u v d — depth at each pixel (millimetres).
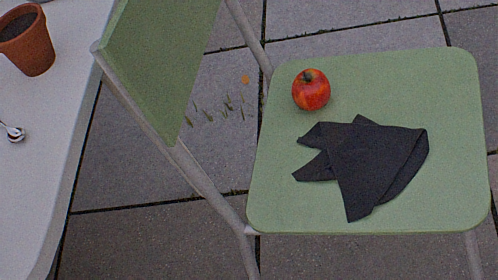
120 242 1427
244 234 908
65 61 805
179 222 1453
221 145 1612
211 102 1729
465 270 1279
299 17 1940
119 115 1742
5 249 591
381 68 1083
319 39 1853
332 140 970
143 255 1395
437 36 1796
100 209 1509
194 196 1505
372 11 1913
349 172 917
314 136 992
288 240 1386
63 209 647
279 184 936
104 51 624
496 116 1561
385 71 1076
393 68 1079
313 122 1016
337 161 928
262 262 1353
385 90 1045
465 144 945
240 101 1717
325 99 1013
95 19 864
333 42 1836
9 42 722
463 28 1806
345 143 952
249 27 1051
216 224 1438
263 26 1938
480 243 1319
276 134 1008
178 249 1398
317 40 1851
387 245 1347
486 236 1329
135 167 1594
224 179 1531
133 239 1430
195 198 1500
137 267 1372
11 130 714
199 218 1455
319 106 1014
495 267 1273
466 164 919
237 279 1327
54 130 711
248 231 905
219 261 1365
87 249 1421
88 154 1648
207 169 1561
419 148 932
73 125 713
